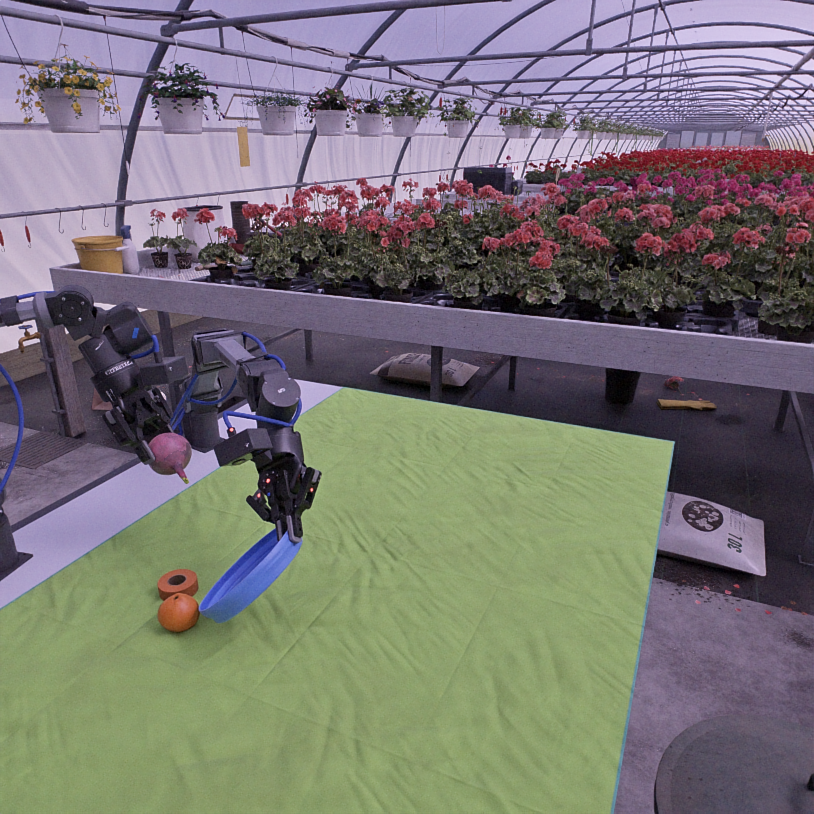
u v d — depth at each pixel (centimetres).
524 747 78.9
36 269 410.6
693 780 101.4
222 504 131.7
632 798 150.4
